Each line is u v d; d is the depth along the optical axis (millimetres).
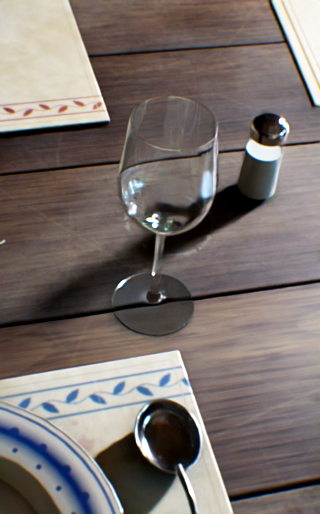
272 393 630
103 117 831
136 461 577
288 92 892
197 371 638
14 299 672
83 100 847
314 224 757
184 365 641
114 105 854
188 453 580
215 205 764
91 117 829
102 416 599
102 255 712
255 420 612
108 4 984
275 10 1002
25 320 659
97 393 612
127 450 582
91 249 715
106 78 884
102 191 765
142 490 563
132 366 630
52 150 799
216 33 959
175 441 588
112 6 981
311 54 944
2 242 711
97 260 707
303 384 637
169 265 710
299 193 784
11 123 813
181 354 648
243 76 906
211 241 733
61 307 670
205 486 568
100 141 814
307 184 794
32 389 610
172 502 558
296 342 664
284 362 650
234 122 850
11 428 565
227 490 573
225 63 920
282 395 629
